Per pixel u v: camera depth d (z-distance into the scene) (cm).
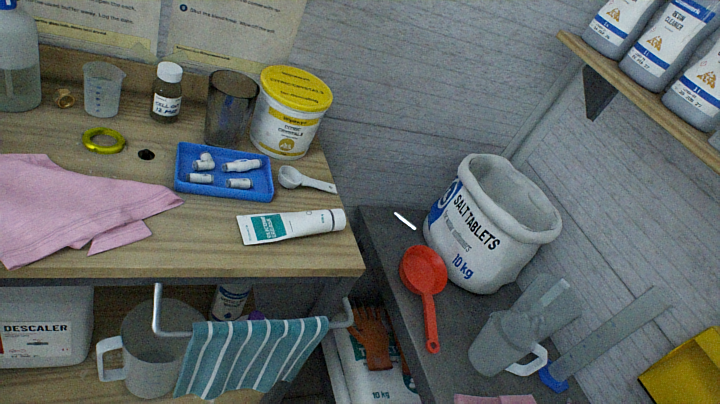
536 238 96.6
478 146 119.5
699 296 83.9
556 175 113.3
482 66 100.7
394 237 115.3
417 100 102.4
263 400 104.5
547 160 116.0
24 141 64.2
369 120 102.6
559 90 112.8
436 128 110.4
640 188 94.8
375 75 94.4
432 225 113.4
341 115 99.4
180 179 70.1
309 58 87.3
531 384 97.9
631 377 93.8
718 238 81.9
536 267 116.7
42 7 68.4
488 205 97.5
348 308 76.0
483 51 97.8
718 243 81.9
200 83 83.4
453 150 117.9
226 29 78.6
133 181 65.0
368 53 90.2
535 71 106.2
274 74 79.8
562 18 97.4
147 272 58.2
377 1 83.0
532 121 118.3
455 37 93.3
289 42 83.6
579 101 109.0
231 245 65.2
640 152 95.3
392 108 102.0
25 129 65.8
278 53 84.5
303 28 82.7
